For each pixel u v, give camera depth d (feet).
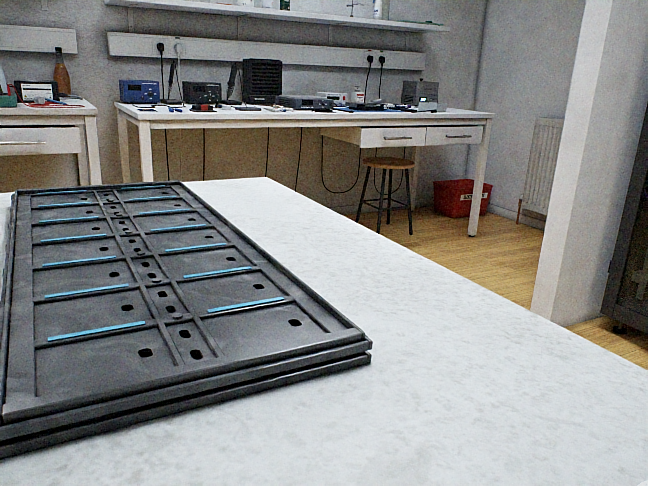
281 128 10.732
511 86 11.885
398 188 12.428
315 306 0.803
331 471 0.525
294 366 0.660
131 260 0.955
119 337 0.700
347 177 11.834
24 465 0.515
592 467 0.546
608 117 6.221
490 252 9.939
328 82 10.924
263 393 0.645
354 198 12.092
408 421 0.605
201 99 8.966
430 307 0.902
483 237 10.841
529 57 11.371
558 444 0.578
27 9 8.154
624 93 6.229
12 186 8.768
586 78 6.044
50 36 8.231
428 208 12.969
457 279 1.030
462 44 12.247
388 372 0.701
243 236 1.098
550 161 10.828
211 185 1.732
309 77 10.692
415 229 11.184
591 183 6.438
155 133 9.597
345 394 0.650
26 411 0.526
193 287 0.866
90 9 8.548
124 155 9.110
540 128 10.944
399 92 11.819
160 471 0.515
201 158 10.135
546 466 0.544
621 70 6.082
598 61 5.894
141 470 0.515
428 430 0.591
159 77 9.347
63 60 8.580
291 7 10.094
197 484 0.501
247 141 10.472
